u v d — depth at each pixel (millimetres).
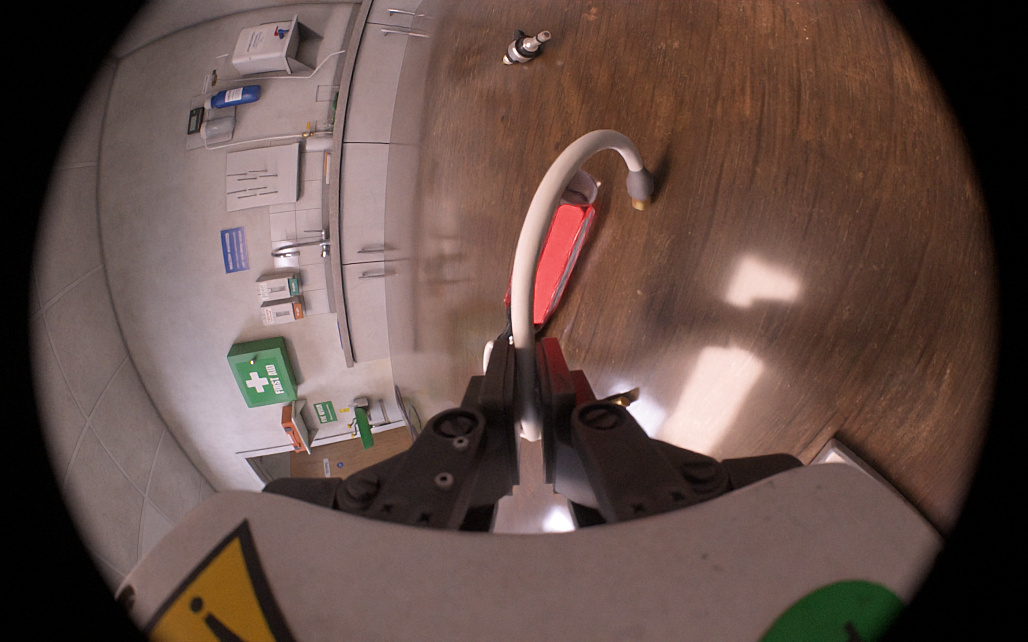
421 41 385
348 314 944
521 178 195
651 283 125
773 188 68
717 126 79
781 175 63
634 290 133
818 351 61
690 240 104
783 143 58
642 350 134
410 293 531
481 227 255
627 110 112
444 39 286
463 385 352
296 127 871
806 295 65
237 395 1160
